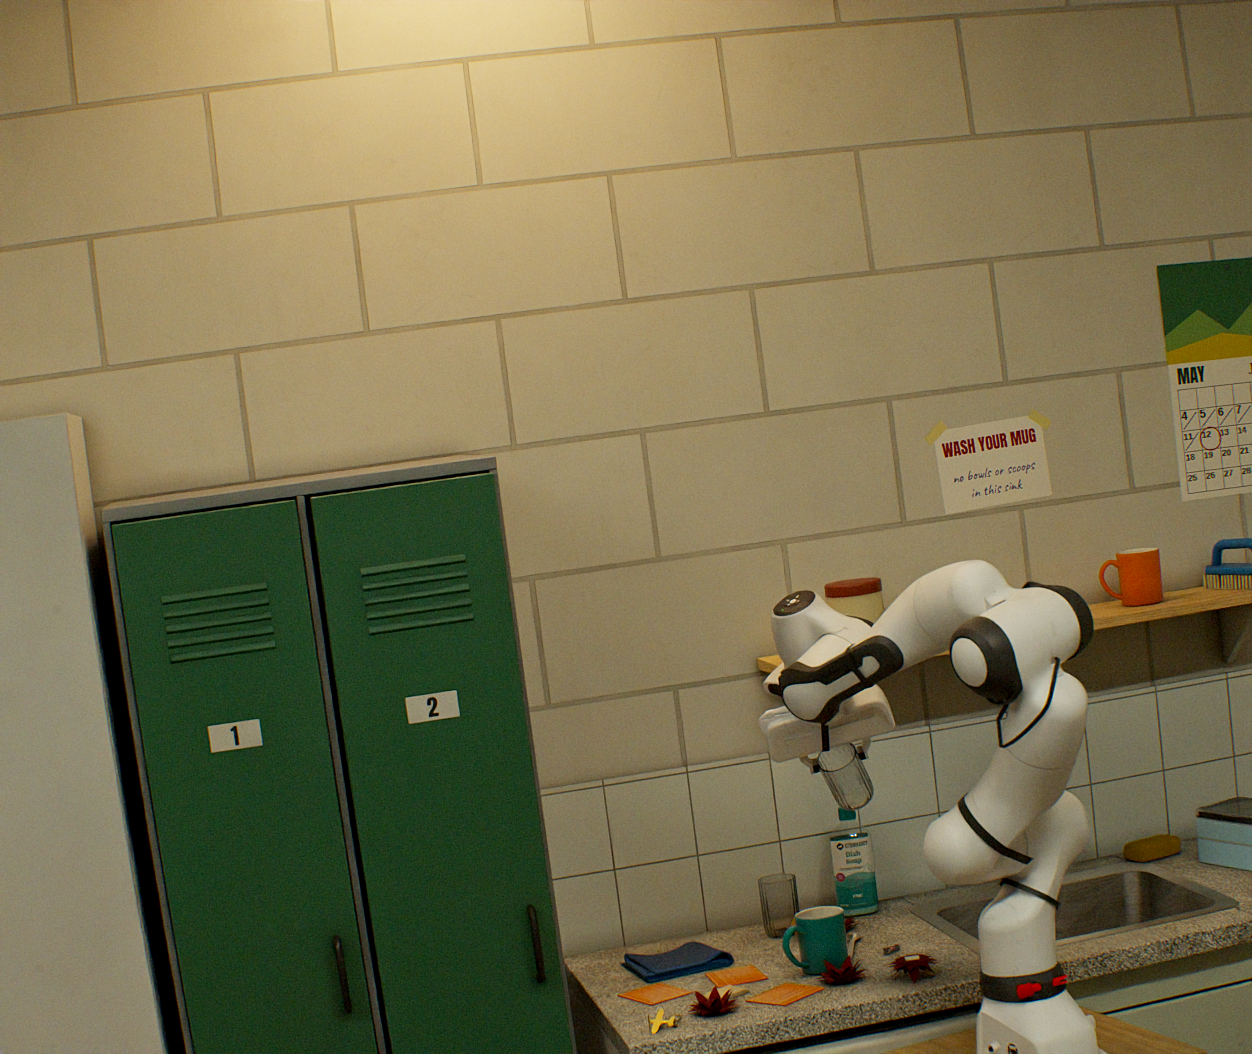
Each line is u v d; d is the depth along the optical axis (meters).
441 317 3.819
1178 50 4.069
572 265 3.860
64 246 3.688
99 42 3.686
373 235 3.791
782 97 3.922
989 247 4.007
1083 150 4.037
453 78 3.807
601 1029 3.534
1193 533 4.105
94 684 3.233
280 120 3.752
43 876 3.227
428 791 3.370
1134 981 3.482
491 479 3.373
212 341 3.744
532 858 3.405
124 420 3.719
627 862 3.904
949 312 3.996
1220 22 4.085
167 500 3.306
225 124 3.734
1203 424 4.097
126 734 3.737
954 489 4.004
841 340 3.958
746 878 3.947
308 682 3.329
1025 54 4.009
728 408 3.922
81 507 3.316
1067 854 3.141
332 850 3.345
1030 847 3.112
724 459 3.924
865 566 3.981
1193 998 3.484
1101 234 4.049
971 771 4.023
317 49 3.760
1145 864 3.959
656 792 3.910
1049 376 4.038
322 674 3.349
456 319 3.824
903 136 3.968
